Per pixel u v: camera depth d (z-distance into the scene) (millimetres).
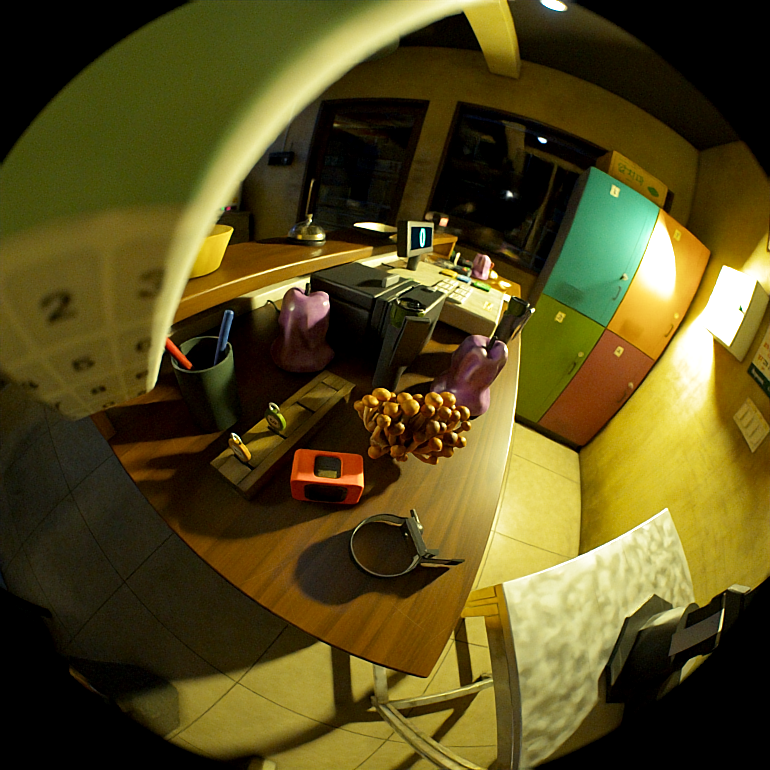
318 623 149
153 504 185
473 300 640
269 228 2383
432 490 281
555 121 913
